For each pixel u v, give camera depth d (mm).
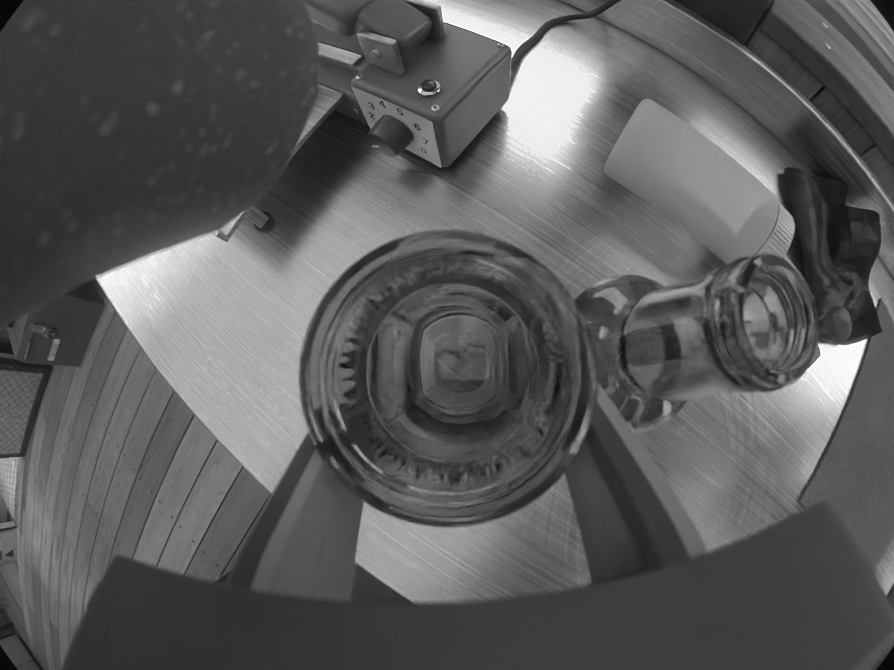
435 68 234
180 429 1231
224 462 1201
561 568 262
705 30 237
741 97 278
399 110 241
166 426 1239
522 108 307
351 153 316
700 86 296
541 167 299
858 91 161
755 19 206
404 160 310
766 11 190
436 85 226
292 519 55
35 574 1258
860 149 220
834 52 166
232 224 263
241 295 310
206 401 303
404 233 302
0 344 1029
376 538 277
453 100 230
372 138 263
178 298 318
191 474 1208
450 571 269
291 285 306
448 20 329
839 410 246
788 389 257
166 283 321
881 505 215
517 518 270
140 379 1274
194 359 309
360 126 319
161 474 1221
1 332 1023
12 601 1278
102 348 1317
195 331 312
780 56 226
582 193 294
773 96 242
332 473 74
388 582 272
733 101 291
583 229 290
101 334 1327
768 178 279
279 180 320
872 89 158
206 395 304
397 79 235
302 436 292
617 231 288
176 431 1232
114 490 1238
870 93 158
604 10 286
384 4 199
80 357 1304
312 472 67
